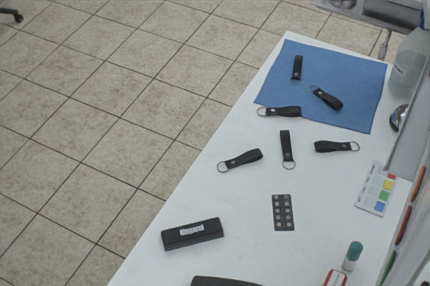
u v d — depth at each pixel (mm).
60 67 2802
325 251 1060
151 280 1027
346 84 1360
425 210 445
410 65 1242
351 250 955
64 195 2275
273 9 3089
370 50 2843
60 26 3030
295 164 1197
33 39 2962
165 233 1063
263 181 1173
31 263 2068
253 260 1051
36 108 2612
